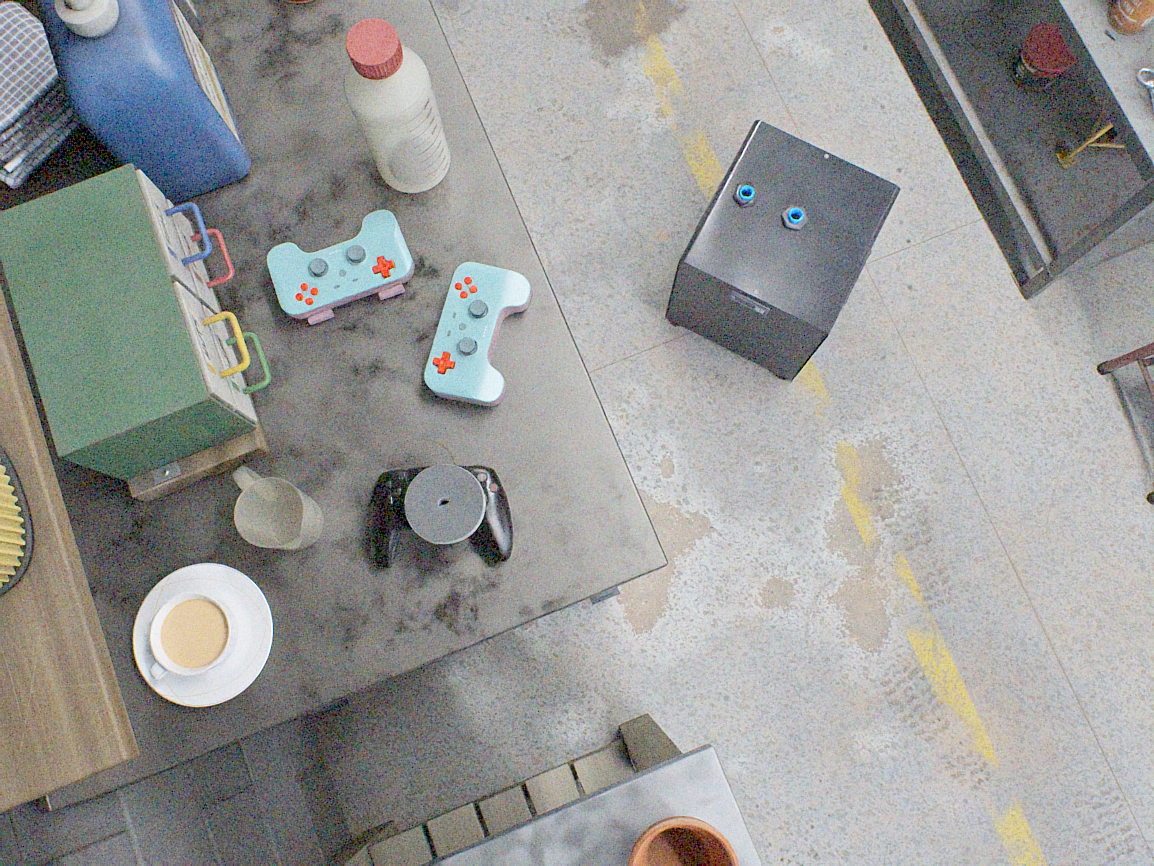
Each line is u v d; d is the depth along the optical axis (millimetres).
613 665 1877
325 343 1090
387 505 1002
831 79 2129
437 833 1589
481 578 1037
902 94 2121
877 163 2088
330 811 1748
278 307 1099
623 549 1043
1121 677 1869
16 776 615
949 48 1999
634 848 916
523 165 2089
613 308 2023
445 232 1117
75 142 1142
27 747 618
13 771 615
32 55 1091
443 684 1870
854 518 1933
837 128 2105
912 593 1903
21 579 640
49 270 922
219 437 1006
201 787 1275
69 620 634
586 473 1059
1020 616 1893
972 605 1898
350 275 1069
